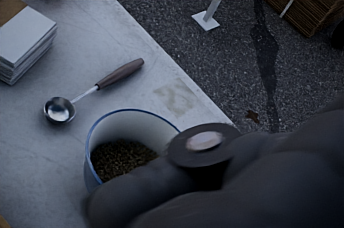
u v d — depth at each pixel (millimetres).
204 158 82
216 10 2162
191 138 88
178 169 83
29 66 608
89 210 83
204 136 87
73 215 516
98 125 507
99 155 528
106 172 530
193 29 2020
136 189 80
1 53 564
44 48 629
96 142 527
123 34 714
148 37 730
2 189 504
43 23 617
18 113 567
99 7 730
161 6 2033
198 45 1969
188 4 2111
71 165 551
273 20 2283
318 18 2212
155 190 80
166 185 81
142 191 80
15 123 557
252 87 1936
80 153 565
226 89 1872
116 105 628
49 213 507
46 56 634
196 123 661
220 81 1887
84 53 662
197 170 81
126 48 698
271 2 2328
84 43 673
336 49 2333
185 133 91
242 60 2016
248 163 79
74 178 543
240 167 80
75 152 563
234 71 1955
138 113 536
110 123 526
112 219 78
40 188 521
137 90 657
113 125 533
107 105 623
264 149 80
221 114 689
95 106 614
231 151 82
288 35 2253
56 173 538
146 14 1966
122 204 79
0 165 519
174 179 81
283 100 1959
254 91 1926
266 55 2098
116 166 531
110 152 536
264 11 2300
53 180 532
